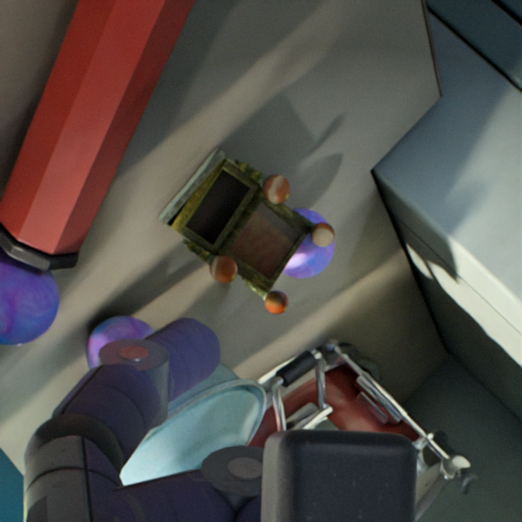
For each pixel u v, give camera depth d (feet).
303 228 1.485
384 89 1.543
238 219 1.306
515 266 1.707
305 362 1.957
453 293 2.204
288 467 0.368
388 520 0.374
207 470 0.691
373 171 1.795
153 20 0.898
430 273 2.242
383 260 2.144
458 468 2.178
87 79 0.929
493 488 3.326
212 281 1.614
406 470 0.375
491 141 1.733
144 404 0.790
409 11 1.417
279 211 1.382
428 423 3.391
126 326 1.404
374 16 1.358
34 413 1.513
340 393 2.227
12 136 1.021
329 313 2.150
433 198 1.747
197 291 1.602
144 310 1.519
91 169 0.995
